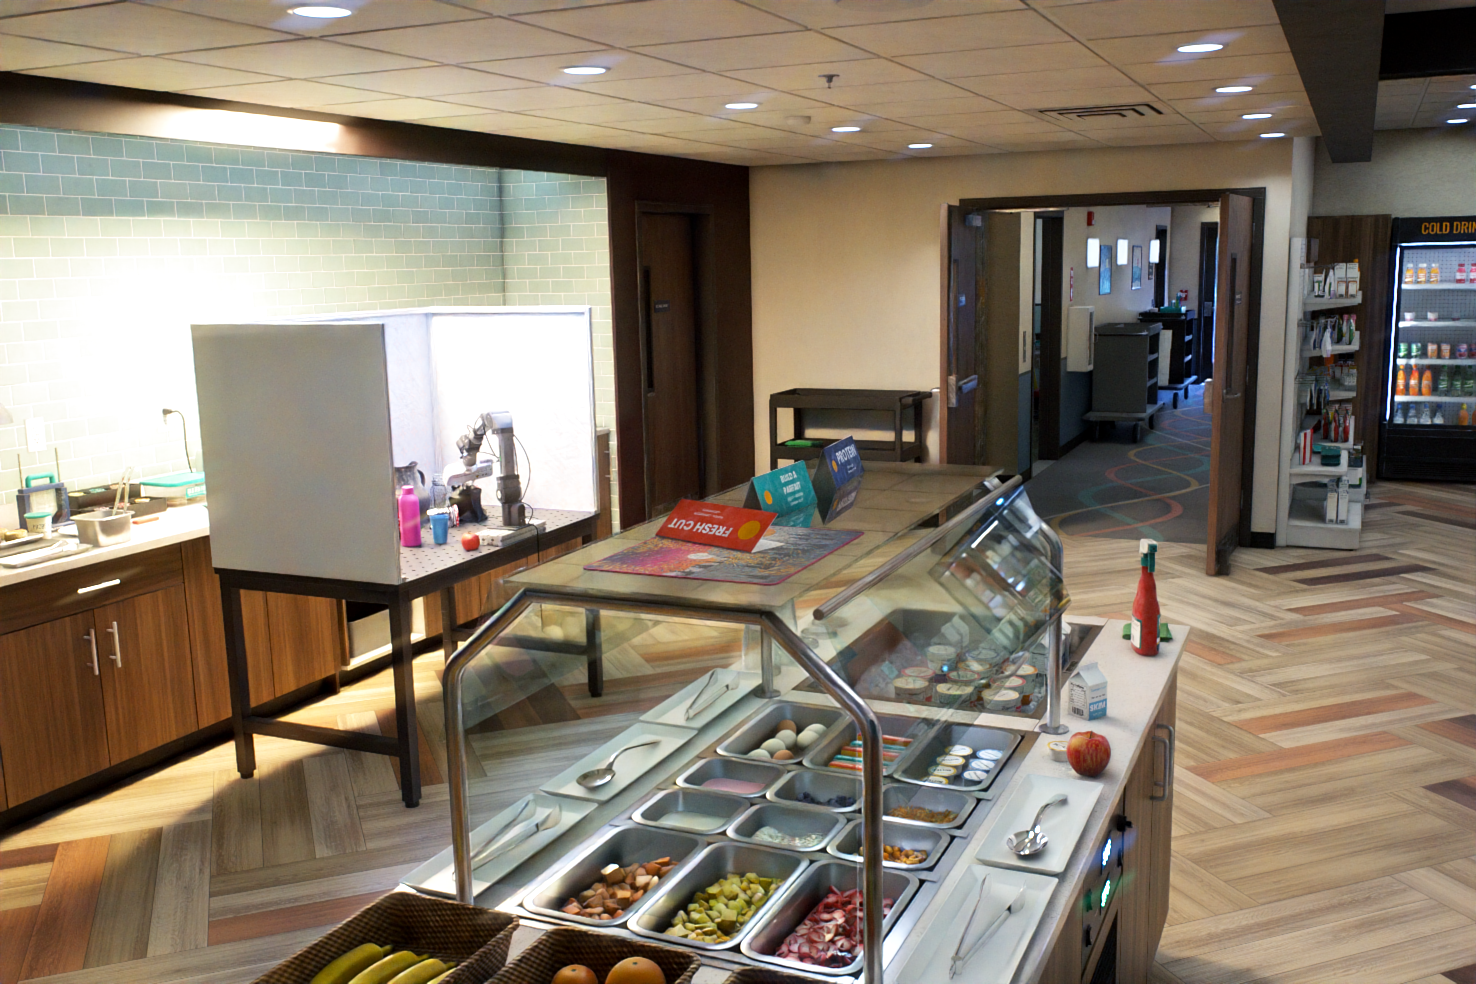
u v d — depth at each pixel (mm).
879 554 8201
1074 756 2404
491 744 5103
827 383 9127
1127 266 14729
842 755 2637
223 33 3540
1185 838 4159
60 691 4480
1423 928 3581
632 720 5336
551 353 5494
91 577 4567
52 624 4439
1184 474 10866
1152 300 16568
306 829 4367
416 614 6273
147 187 5488
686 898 2055
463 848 1907
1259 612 6713
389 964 1755
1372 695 5440
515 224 7720
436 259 7226
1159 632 3128
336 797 4626
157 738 4860
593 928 1900
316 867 4089
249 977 3463
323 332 4306
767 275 9174
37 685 4400
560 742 5109
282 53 3891
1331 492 8114
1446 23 7294
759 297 9226
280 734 4704
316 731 4633
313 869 4076
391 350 5497
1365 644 6137
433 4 3207
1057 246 11430
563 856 2144
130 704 4743
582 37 3763
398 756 4501
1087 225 12447
